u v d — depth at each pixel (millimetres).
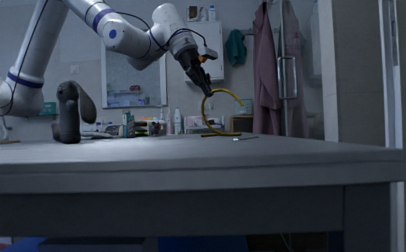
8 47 2786
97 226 301
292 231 294
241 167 291
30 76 1307
